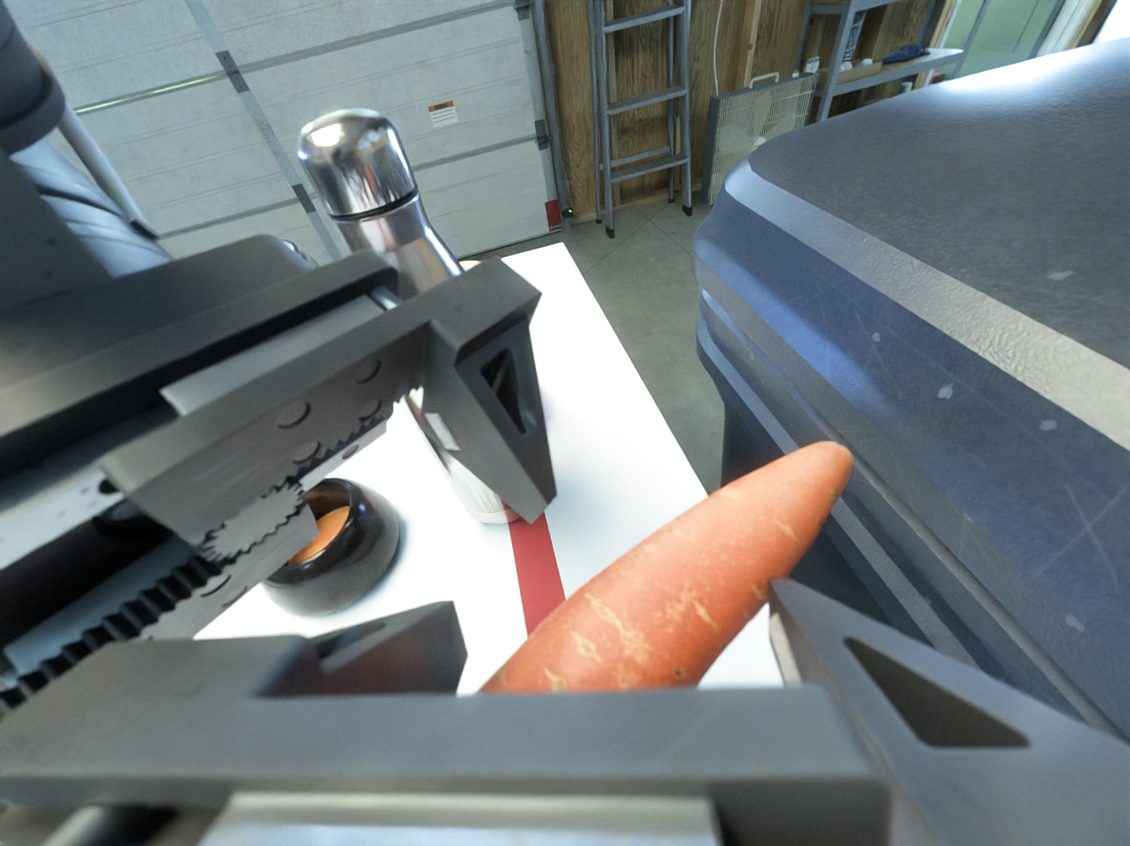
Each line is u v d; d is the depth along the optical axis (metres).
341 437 0.093
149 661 0.050
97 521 0.083
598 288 2.102
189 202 2.111
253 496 0.081
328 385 0.076
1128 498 0.136
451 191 2.350
